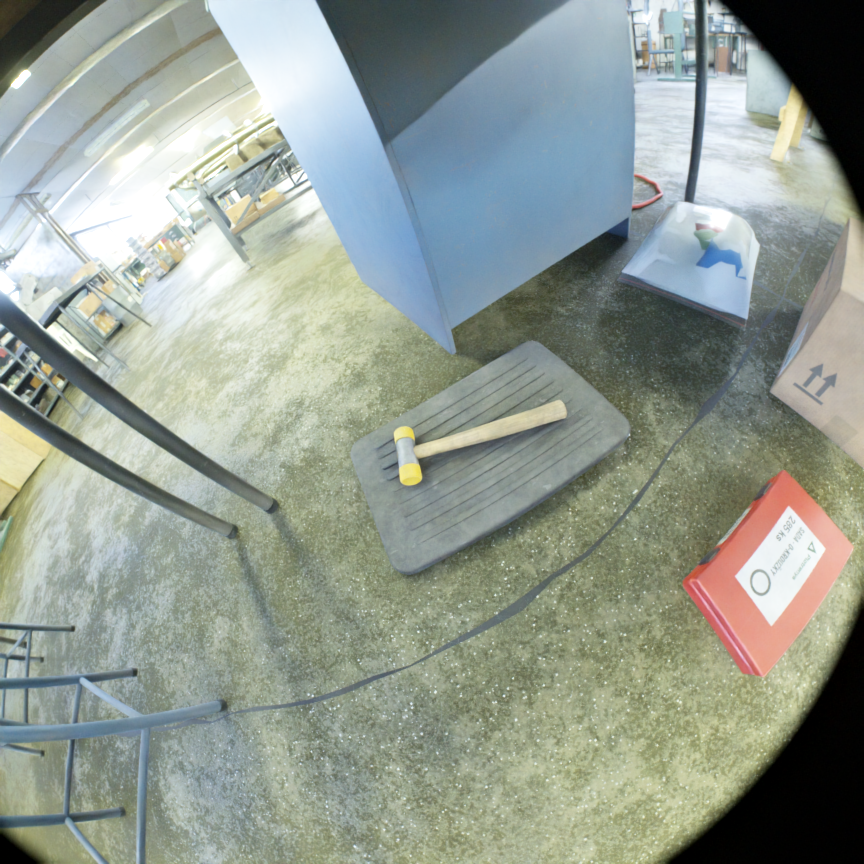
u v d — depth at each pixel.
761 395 0.274
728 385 0.318
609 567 0.305
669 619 0.227
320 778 0.277
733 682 0.136
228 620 0.504
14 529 1.669
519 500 0.398
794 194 0.340
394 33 0.241
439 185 0.408
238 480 0.540
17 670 0.662
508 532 0.403
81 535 0.976
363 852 0.187
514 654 0.302
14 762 0.374
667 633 0.219
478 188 0.428
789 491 0.175
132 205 10.770
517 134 0.375
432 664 0.338
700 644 0.187
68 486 1.384
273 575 0.529
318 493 0.601
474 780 0.218
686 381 0.369
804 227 0.294
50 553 1.047
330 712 0.341
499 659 0.306
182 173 1.391
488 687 0.289
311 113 0.446
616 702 0.205
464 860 0.148
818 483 0.163
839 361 0.132
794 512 0.160
